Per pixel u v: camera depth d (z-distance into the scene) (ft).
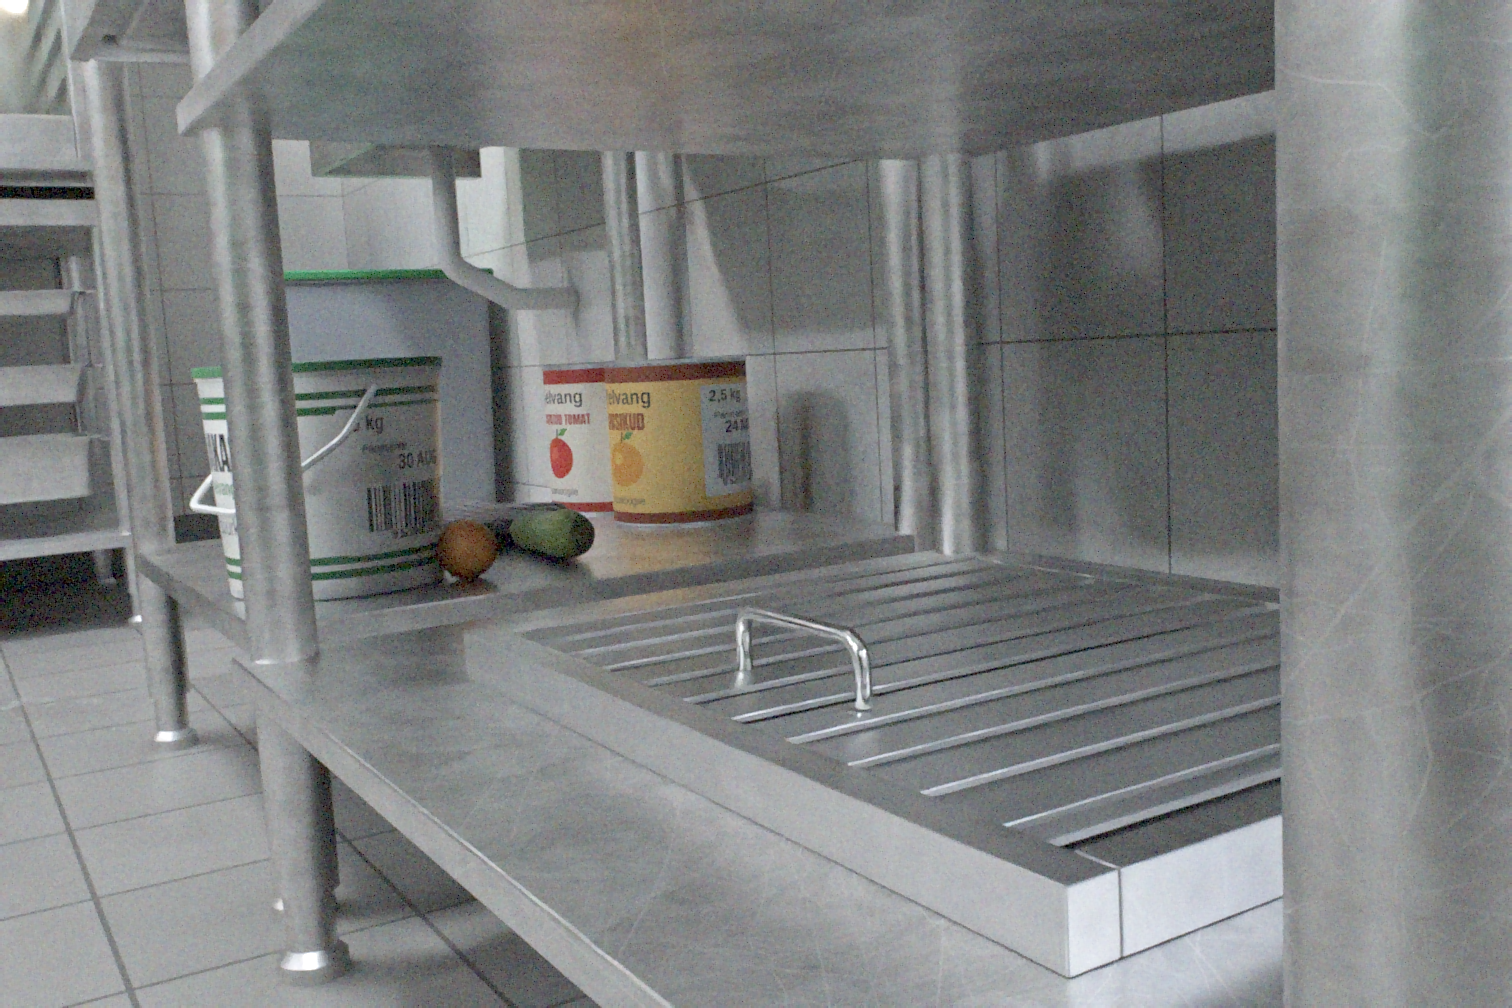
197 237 9.669
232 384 2.873
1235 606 2.550
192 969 3.132
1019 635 2.439
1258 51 2.599
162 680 4.971
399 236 9.153
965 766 1.680
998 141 3.604
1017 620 2.529
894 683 2.117
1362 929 0.669
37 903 3.585
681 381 4.676
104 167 4.758
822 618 2.646
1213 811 1.469
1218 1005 1.236
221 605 3.625
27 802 4.469
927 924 1.441
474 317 7.515
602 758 2.104
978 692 2.029
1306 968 0.705
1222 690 1.967
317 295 7.065
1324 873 0.686
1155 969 1.312
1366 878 0.665
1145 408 3.802
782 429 5.394
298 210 10.014
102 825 4.194
